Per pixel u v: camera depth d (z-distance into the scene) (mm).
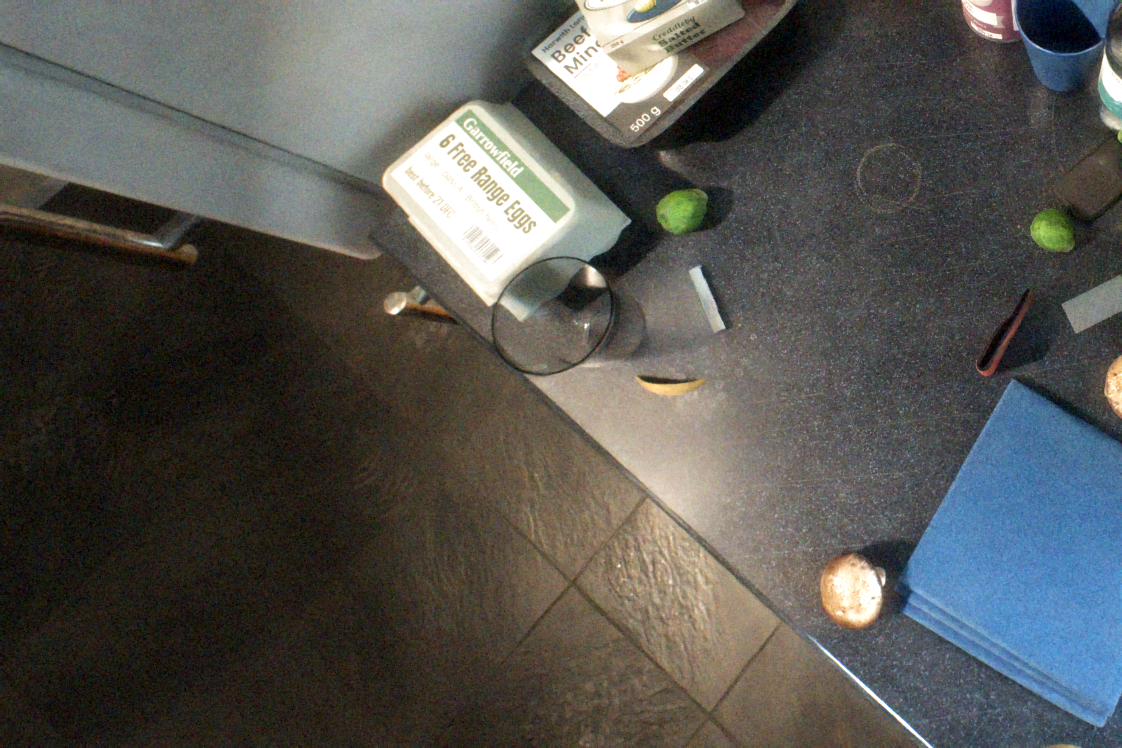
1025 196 638
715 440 579
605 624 1348
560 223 559
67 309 1506
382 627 1344
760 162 645
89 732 1294
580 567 1375
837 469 573
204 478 1415
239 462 1424
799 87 666
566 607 1356
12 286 1518
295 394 1461
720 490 568
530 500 1408
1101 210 628
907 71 671
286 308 1509
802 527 561
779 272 617
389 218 628
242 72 503
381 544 1384
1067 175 637
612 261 619
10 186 1580
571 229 561
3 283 1520
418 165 571
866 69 672
